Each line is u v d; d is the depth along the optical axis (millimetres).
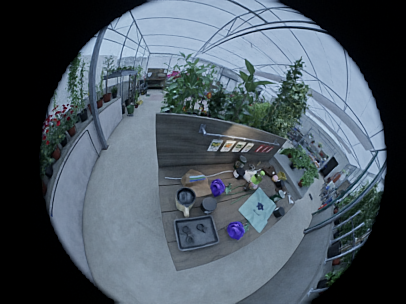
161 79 4638
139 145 1593
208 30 1449
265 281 531
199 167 700
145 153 1530
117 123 1697
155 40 1737
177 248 314
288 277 373
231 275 642
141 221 838
